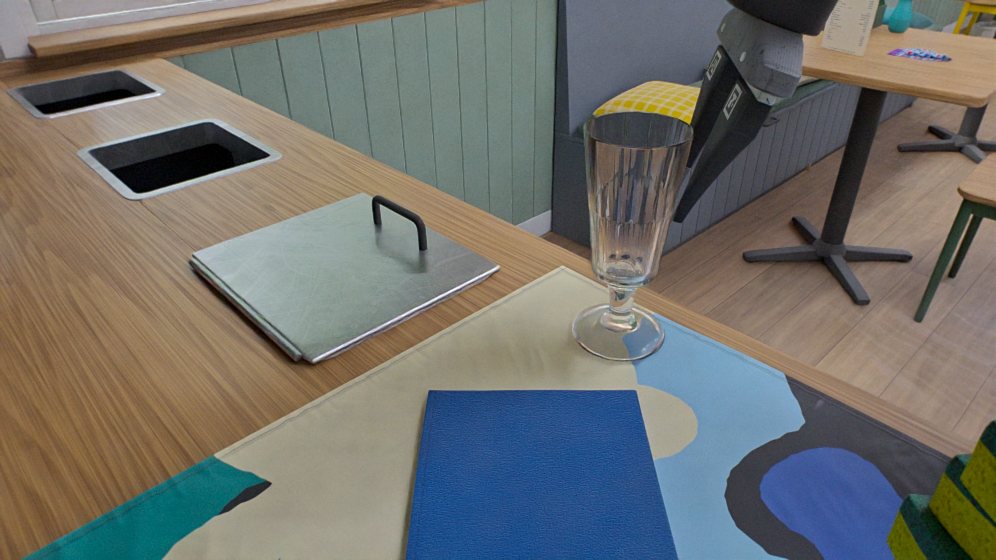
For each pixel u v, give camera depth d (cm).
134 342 56.1
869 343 202.2
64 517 41.2
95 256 68.5
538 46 222.1
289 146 94.2
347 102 180.2
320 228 71.1
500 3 203.8
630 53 248.0
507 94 220.6
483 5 200.1
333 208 75.2
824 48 205.7
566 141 240.8
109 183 83.6
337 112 179.2
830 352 198.7
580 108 238.0
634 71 252.9
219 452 45.4
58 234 72.6
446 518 39.6
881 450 44.8
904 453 44.6
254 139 96.1
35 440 46.7
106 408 49.4
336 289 61.0
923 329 207.7
